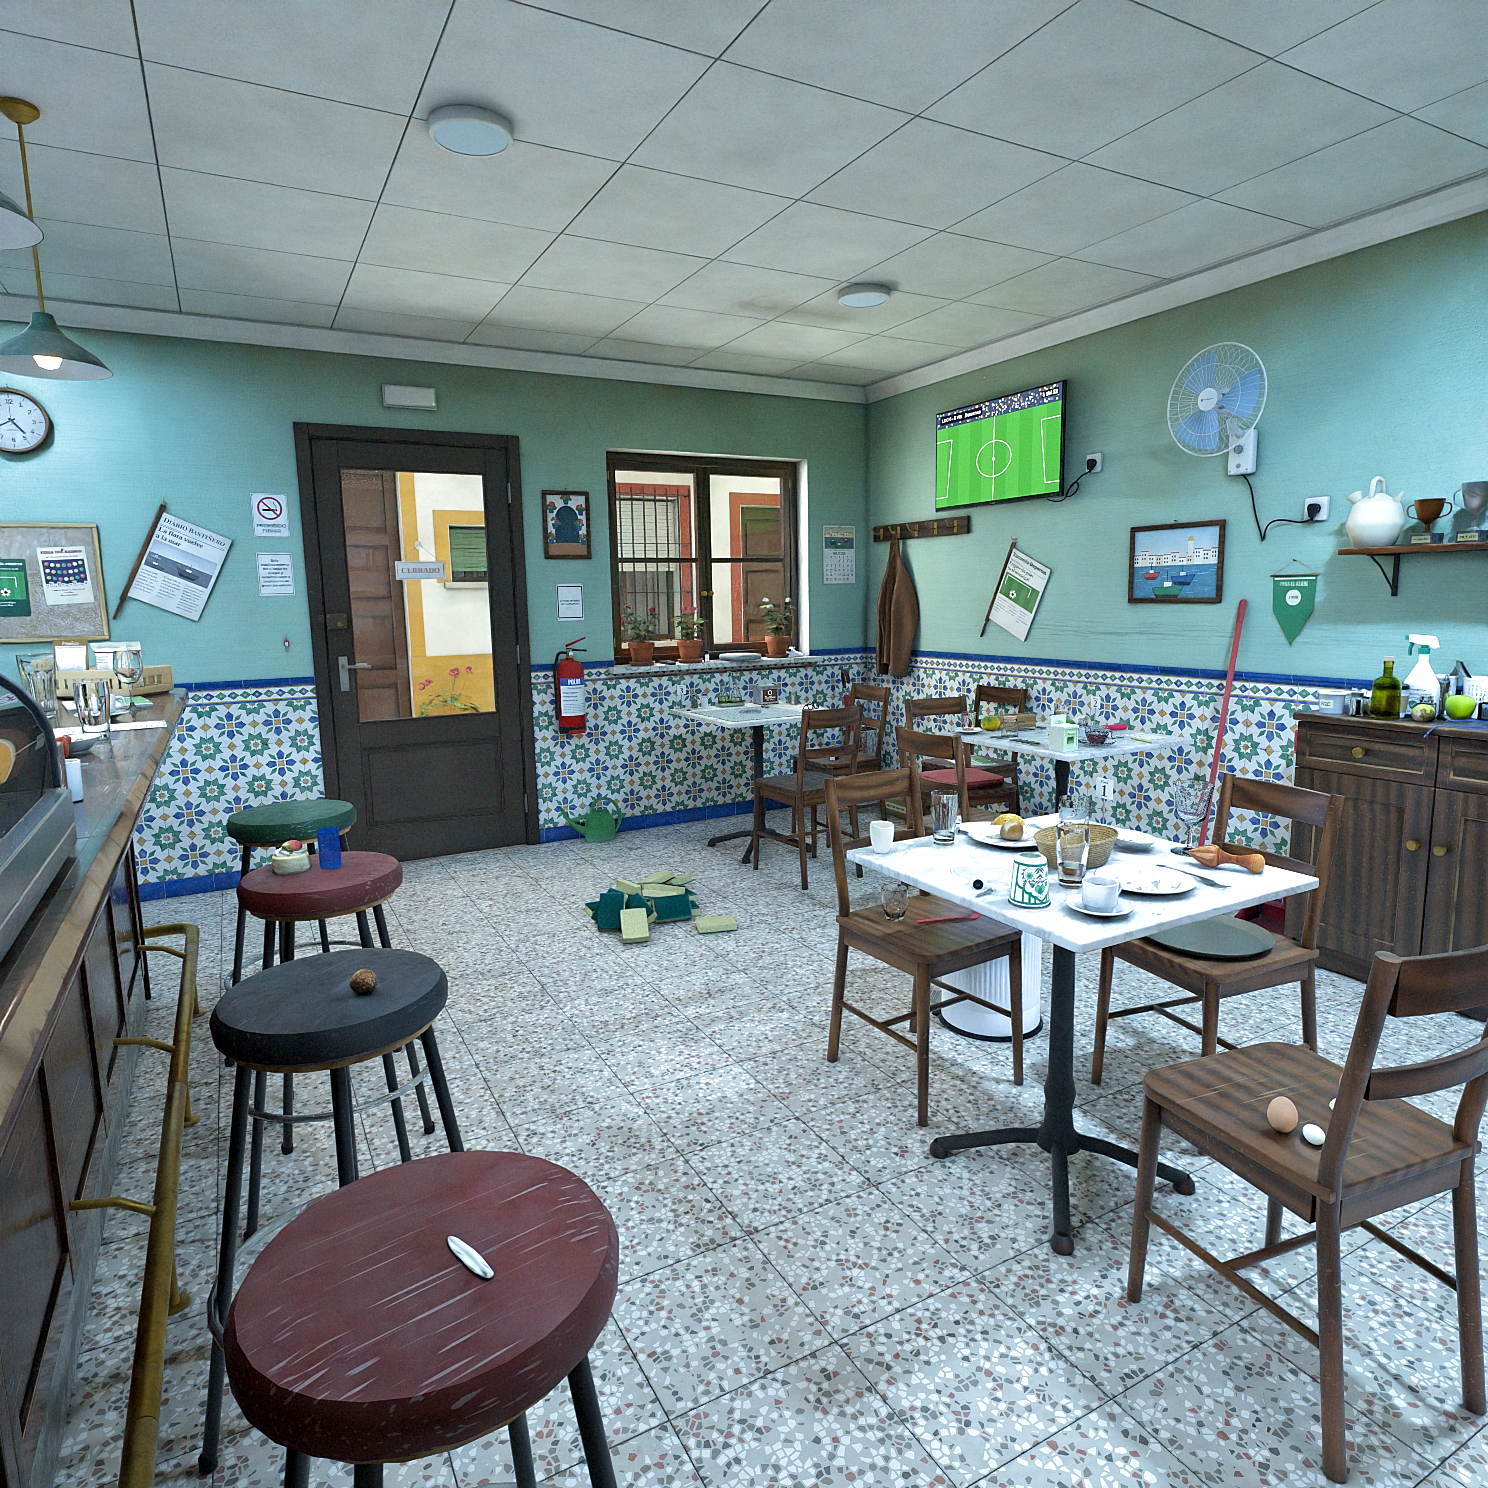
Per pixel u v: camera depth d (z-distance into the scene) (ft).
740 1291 5.981
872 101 7.960
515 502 16.035
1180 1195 6.838
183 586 13.869
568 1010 10.103
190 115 7.972
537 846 16.811
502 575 16.115
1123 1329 5.614
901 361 16.980
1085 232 10.988
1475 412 10.033
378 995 4.596
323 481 14.621
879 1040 9.291
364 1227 2.892
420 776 15.871
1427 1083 4.478
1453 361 10.170
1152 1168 5.646
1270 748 12.354
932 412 17.554
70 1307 5.469
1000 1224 6.564
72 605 13.256
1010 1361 5.398
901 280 12.557
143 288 12.288
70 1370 5.323
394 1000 4.560
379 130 8.288
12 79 7.378
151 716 8.078
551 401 16.174
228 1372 2.459
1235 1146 5.016
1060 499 15.069
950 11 6.745
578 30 6.884
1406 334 10.544
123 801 4.582
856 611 19.747
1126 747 11.653
